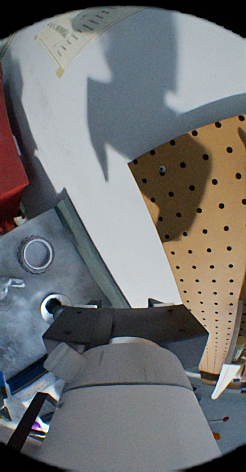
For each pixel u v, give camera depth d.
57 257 0.340
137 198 0.206
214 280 0.168
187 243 0.169
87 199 0.275
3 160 0.217
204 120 0.098
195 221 0.148
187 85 0.080
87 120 0.174
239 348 0.118
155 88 0.100
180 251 0.181
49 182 0.333
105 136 0.177
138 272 0.297
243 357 0.193
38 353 0.252
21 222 0.805
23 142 0.322
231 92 0.059
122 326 0.107
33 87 0.173
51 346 0.082
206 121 0.098
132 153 0.171
